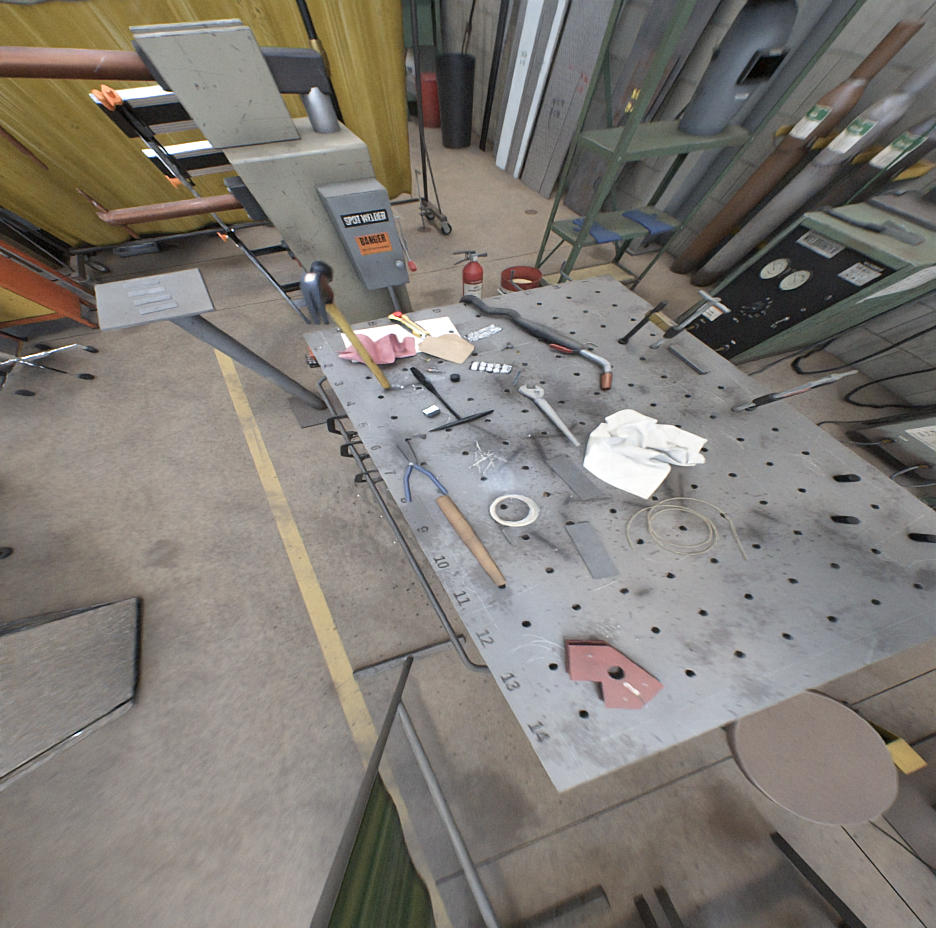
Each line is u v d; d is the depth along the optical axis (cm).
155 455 147.2
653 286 202.0
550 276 186.3
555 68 198.0
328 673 107.6
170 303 71.2
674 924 77.7
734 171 165.0
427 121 315.4
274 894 84.8
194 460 145.9
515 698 40.6
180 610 116.9
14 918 83.1
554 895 84.4
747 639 43.5
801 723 58.0
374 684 106.1
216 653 110.5
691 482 54.3
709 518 51.4
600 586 46.7
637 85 171.0
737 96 99.5
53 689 86.6
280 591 119.7
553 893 84.5
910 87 105.3
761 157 153.5
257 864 87.3
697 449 56.3
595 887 84.8
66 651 92.2
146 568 123.9
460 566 48.2
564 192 258.5
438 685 105.8
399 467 56.0
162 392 164.5
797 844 88.4
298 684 106.2
